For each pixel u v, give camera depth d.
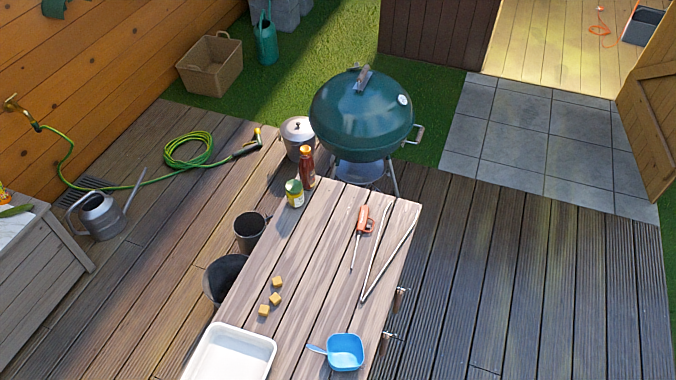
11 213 1.899
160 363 2.047
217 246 2.465
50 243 2.059
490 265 2.354
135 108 3.158
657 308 2.174
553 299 2.219
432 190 2.701
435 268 2.350
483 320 2.156
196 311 2.214
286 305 1.324
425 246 2.439
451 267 2.352
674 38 2.562
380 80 1.912
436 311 2.190
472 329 2.125
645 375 1.968
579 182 2.724
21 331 2.034
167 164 2.890
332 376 1.187
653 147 2.593
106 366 2.044
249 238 2.182
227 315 1.306
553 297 2.227
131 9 2.871
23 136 2.395
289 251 1.448
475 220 2.547
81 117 2.730
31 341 2.126
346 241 1.469
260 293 1.362
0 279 1.858
